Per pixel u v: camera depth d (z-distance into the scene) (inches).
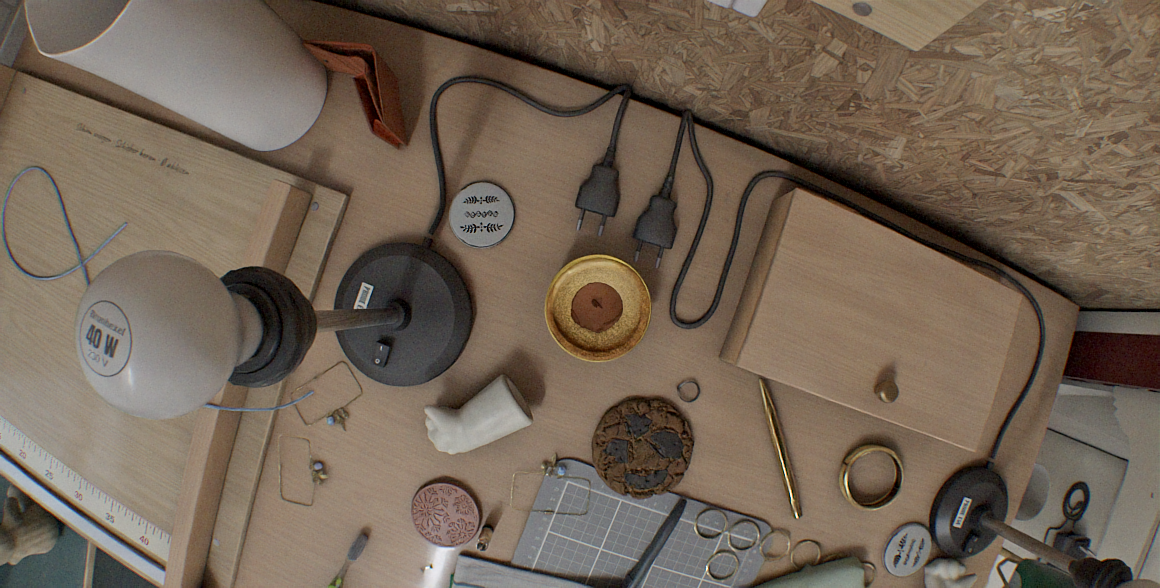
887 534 18.61
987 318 16.62
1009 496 18.64
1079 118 9.58
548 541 18.53
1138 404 15.97
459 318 18.26
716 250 19.03
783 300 16.65
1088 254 15.25
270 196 16.86
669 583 18.46
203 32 11.87
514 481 18.73
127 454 18.26
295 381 18.86
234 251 18.57
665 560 18.49
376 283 18.17
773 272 16.69
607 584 18.46
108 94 19.32
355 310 14.17
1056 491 42.30
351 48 17.13
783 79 14.53
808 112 15.79
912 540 18.37
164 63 11.50
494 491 18.72
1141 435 15.37
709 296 18.97
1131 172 10.09
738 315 18.35
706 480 18.73
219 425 16.89
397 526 18.66
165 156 18.72
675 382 18.86
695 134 19.19
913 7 8.49
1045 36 8.06
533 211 19.09
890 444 18.75
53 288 18.52
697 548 18.51
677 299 18.97
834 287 16.67
